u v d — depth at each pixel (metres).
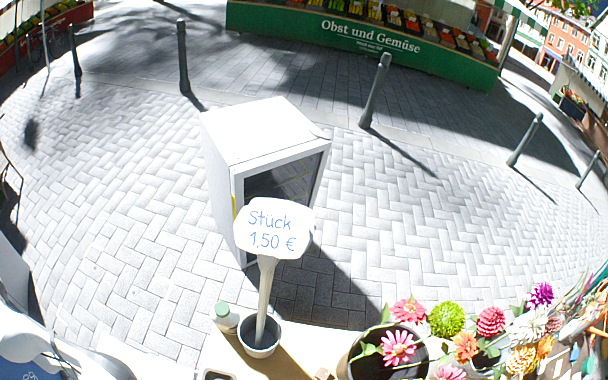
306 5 4.681
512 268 1.639
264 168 0.991
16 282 0.621
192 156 2.135
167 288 1.248
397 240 1.795
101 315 0.970
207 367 0.494
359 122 2.928
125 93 2.772
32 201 1.309
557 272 1.557
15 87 2.562
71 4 4.929
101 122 2.264
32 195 1.348
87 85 2.823
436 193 2.264
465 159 2.821
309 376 0.523
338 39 5.012
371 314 1.336
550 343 0.215
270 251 0.389
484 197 2.322
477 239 1.873
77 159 1.807
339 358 0.572
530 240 1.900
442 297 1.445
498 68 4.680
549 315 0.406
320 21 4.829
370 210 1.993
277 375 0.515
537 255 1.752
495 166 2.835
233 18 4.993
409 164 2.546
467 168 2.680
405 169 2.473
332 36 4.992
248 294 1.338
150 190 1.765
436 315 0.354
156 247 1.431
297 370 0.533
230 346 0.557
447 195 2.267
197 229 1.607
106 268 1.211
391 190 2.207
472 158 2.871
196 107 2.737
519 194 2.461
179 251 1.458
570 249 1.791
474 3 5.769
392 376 0.475
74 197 1.514
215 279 1.369
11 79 2.786
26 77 2.876
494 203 2.271
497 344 0.424
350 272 1.556
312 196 1.373
